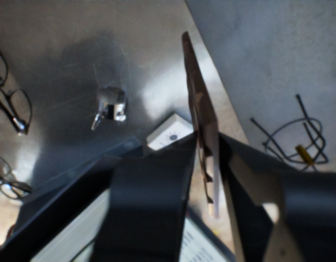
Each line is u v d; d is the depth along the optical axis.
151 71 0.361
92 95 0.371
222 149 0.122
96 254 0.051
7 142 0.404
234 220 0.099
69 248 0.214
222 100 0.426
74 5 0.283
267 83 1.715
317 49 1.591
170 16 0.311
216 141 0.098
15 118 0.343
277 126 2.065
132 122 0.424
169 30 0.323
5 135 0.394
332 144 2.415
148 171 0.065
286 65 1.636
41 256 0.213
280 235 0.062
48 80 0.341
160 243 0.053
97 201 0.220
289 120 2.039
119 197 0.062
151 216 0.060
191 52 0.151
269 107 1.887
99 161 0.233
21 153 0.427
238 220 0.097
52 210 0.244
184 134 0.431
